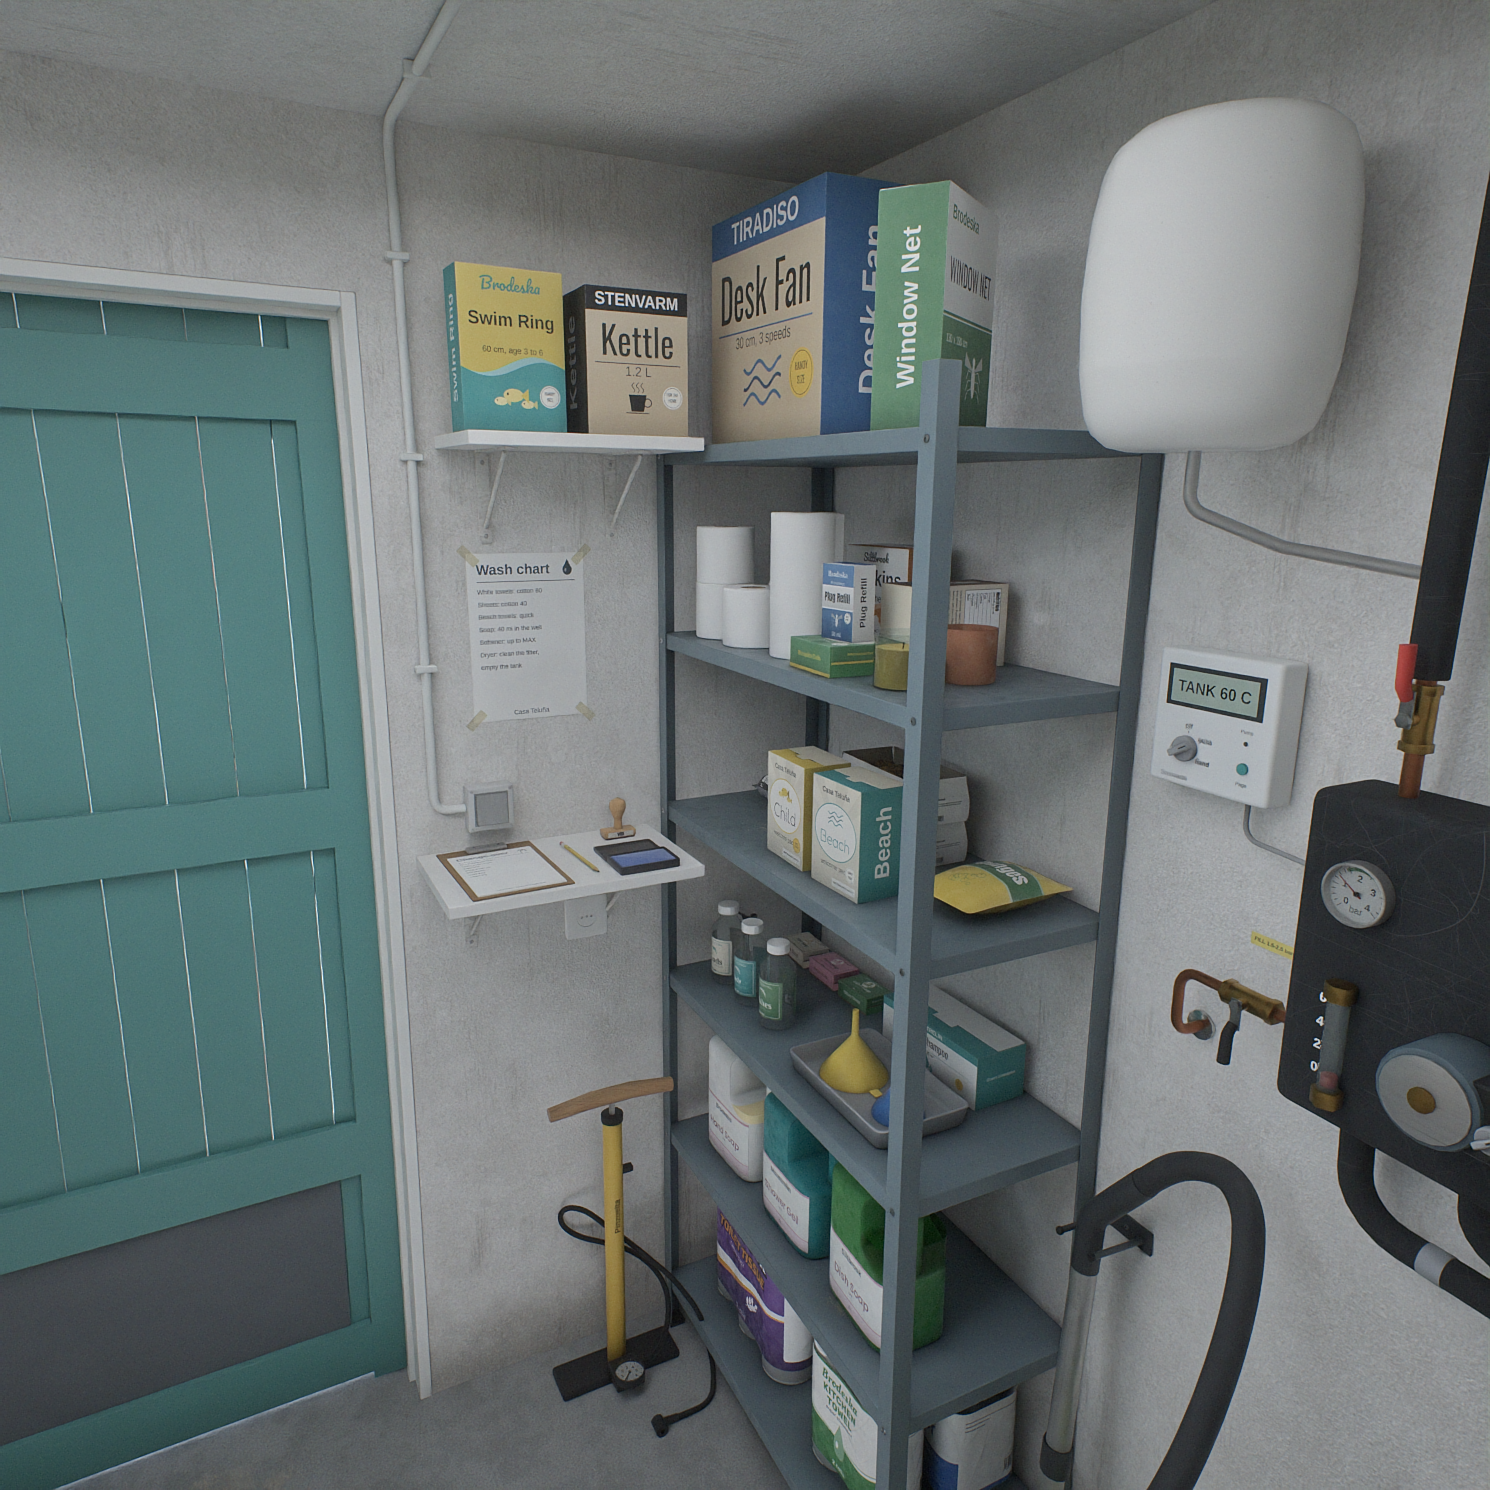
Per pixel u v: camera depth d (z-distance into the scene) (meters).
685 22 1.292
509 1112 2.081
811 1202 1.800
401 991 1.925
